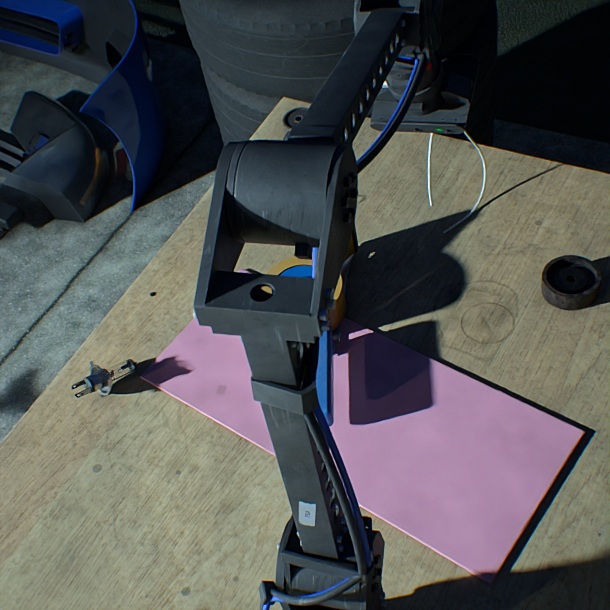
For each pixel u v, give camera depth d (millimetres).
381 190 1410
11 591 1101
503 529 1048
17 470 1201
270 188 630
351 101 752
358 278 1310
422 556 1048
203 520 1116
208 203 1450
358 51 846
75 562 1110
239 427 1182
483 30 1940
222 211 637
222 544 1093
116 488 1162
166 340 1294
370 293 1290
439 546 1047
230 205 640
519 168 1393
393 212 1378
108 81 2346
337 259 641
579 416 1125
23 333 2429
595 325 1201
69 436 1220
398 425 1149
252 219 640
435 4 1020
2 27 3080
